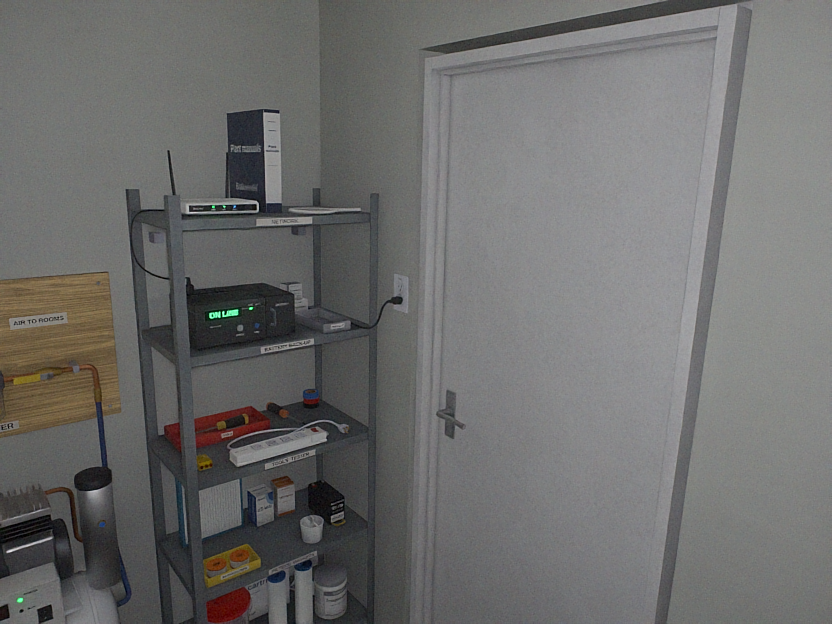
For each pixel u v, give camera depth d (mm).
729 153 1146
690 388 1235
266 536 2080
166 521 2093
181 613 2197
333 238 2187
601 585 1533
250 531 2105
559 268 1510
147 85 1790
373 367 2013
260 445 1858
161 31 1785
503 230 1638
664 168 1269
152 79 1795
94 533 1639
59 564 1597
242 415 2076
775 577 1134
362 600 2359
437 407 1938
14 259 1668
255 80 1986
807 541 1083
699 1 1154
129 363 1914
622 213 1357
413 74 1742
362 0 1881
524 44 1426
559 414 1569
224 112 1945
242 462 1802
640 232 1329
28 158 1643
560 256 1504
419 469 1961
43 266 1715
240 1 1907
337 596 2196
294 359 2284
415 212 1818
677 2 1165
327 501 2139
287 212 1843
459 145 1726
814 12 973
